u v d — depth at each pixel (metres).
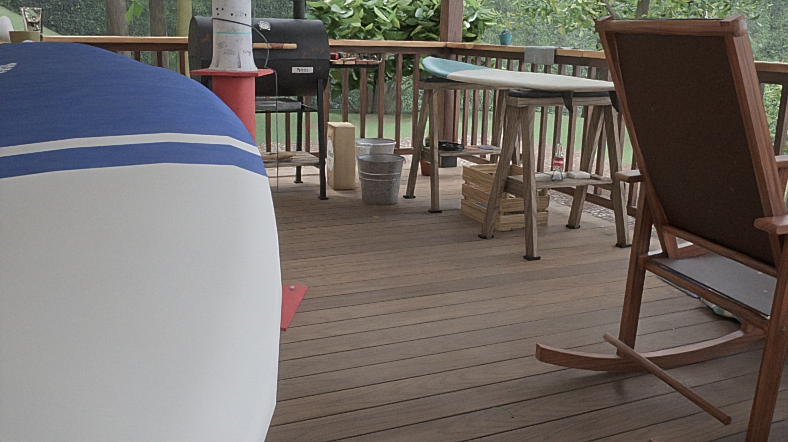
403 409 1.976
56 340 0.138
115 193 0.271
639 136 1.960
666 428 1.909
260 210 0.275
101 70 0.850
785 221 1.555
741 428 1.916
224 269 0.190
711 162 1.716
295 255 3.283
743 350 2.402
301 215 3.982
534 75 3.595
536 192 3.320
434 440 1.829
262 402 0.134
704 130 1.684
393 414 1.948
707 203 1.826
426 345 2.384
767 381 1.659
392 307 2.701
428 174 5.150
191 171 0.320
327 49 4.212
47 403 0.115
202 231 0.225
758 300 1.792
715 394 2.100
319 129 4.293
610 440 1.847
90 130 0.430
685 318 2.668
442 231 3.744
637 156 2.014
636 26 1.732
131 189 0.278
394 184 4.263
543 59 4.194
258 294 0.182
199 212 0.249
